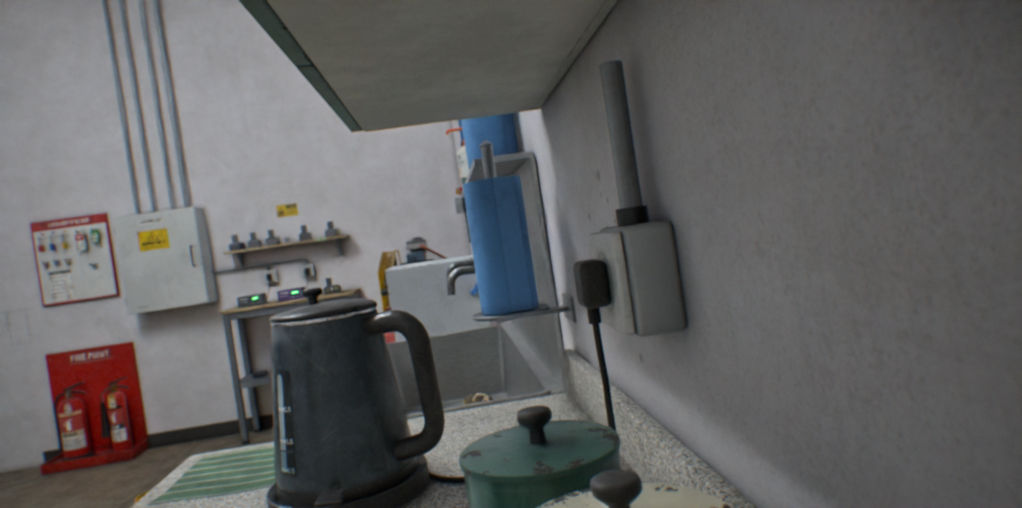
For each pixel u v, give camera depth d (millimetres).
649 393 686
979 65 223
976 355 243
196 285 4692
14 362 4772
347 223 4969
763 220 388
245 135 4904
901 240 274
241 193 4903
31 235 4780
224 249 4894
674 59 486
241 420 4567
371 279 4985
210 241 4885
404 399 2103
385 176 4992
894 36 260
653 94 542
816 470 370
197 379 4880
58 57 4792
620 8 594
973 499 255
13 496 4137
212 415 4890
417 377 715
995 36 215
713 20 414
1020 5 205
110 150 4824
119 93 4762
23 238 4775
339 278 4965
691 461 542
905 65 257
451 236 5035
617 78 570
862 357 312
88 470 4487
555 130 982
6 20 4761
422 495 742
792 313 371
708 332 500
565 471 401
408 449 726
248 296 4613
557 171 1014
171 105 4787
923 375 272
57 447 4799
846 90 295
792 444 394
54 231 4773
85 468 4549
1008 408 232
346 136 4966
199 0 4874
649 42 533
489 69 766
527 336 1702
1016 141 213
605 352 867
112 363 4815
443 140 5027
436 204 5024
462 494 728
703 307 502
